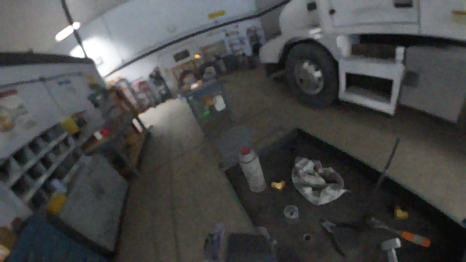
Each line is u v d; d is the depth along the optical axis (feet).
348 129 5.267
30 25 7.231
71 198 3.170
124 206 5.745
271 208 1.474
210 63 18.101
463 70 1.199
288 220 1.234
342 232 1.002
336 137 5.197
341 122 5.757
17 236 1.124
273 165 1.971
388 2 2.395
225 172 1.964
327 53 5.209
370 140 4.381
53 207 2.475
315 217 1.220
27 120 3.262
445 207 1.561
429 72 2.065
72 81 6.997
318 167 1.596
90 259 2.501
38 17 7.335
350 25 3.943
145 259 3.496
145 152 9.956
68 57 6.885
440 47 1.876
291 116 7.530
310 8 5.854
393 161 3.355
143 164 8.578
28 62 3.511
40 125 3.916
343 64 4.515
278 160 2.014
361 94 4.393
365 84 4.545
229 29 25.125
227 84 18.588
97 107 8.655
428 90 2.255
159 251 3.674
